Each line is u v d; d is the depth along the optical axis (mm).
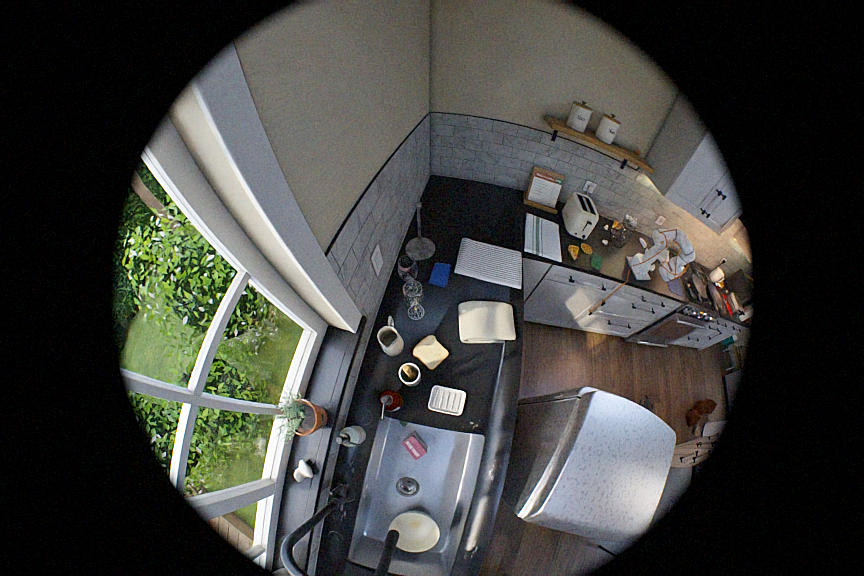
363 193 576
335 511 497
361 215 595
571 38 451
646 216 1135
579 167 1078
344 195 489
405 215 1060
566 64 583
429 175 1424
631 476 465
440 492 737
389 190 764
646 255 951
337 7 164
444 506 698
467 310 868
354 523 482
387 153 667
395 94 561
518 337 861
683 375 1456
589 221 1017
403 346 829
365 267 708
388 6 272
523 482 677
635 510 371
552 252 1086
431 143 1221
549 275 1205
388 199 778
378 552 494
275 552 271
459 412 710
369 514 659
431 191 1327
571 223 1117
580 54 505
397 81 535
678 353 1606
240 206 245
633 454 515
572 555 740
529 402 1269
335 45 228
